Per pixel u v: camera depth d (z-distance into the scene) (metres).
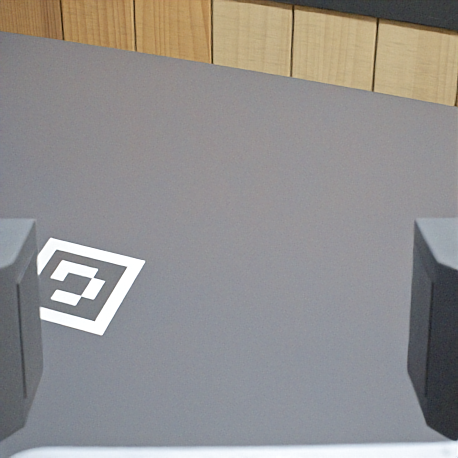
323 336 0.702
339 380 0.671
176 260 0.762
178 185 0.832
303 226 0.794
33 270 0.171
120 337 0.700
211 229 0.790
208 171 0.848
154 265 0.757
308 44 1.133
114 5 1.177
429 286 0.161
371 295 0.734
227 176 0.842
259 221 0.798
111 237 0.781
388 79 1.127
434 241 0.165
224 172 0.847
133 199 0.818
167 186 0.831
